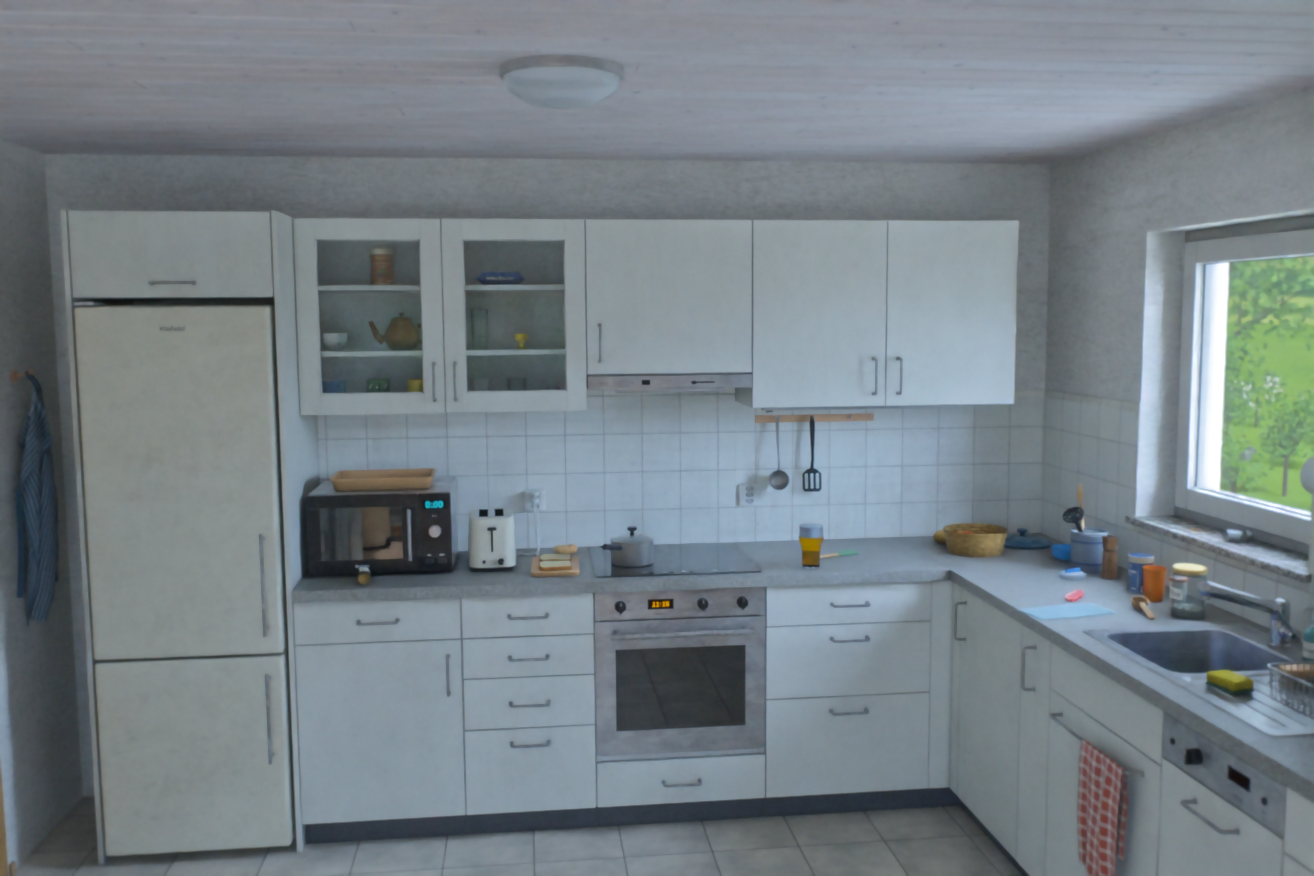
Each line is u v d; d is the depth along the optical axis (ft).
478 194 14.458
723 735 13.489
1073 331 14.771
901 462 15.440
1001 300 14.218
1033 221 15.360
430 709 13.040
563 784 13.315
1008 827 12.196
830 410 15.250
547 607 13.085
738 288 13.809
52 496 13.092
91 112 11.055
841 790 13.735
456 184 14.413
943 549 14.702
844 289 13.966
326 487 13.819
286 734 12.804
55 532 13.185
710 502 15.179
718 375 13.873
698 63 9.082
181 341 12.217
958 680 13.536
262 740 12.742
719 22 7.818
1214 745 8.497
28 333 13.257
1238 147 11.313
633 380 13.755
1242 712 8.612
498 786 13.225
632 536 14.033
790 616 13.442
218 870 12.630
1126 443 13.459
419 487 13.588
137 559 12.387
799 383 14.016
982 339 14.239
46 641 13.592
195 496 12.394
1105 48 8.657
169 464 12.328
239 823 12.804
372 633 12.875
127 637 12.456
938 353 14.189
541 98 9.054
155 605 12.458
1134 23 7.916
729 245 13.744
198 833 12.760
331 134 12.467
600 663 13.225
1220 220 11.626
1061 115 11.566
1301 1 7.383
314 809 12.995
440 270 13.368
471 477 14.768
